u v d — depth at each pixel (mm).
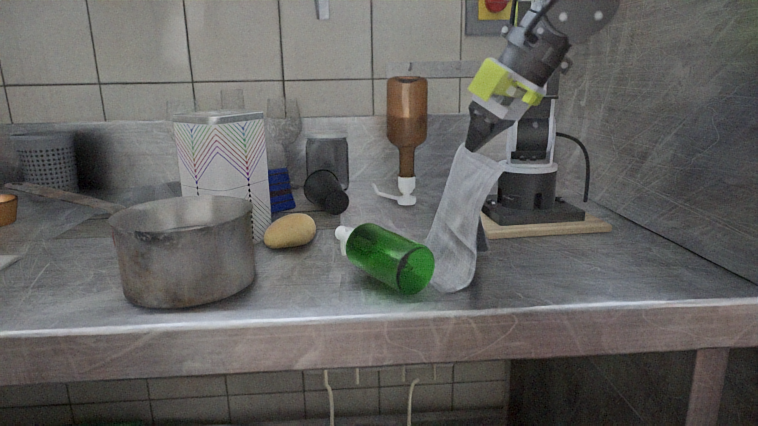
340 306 545
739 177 597
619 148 859
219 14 1094
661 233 751
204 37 1105
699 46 657
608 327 511
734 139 603
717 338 523
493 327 502
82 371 485
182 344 485
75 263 685
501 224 778
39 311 546
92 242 772
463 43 1144
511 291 574
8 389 1294
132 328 479
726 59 611
